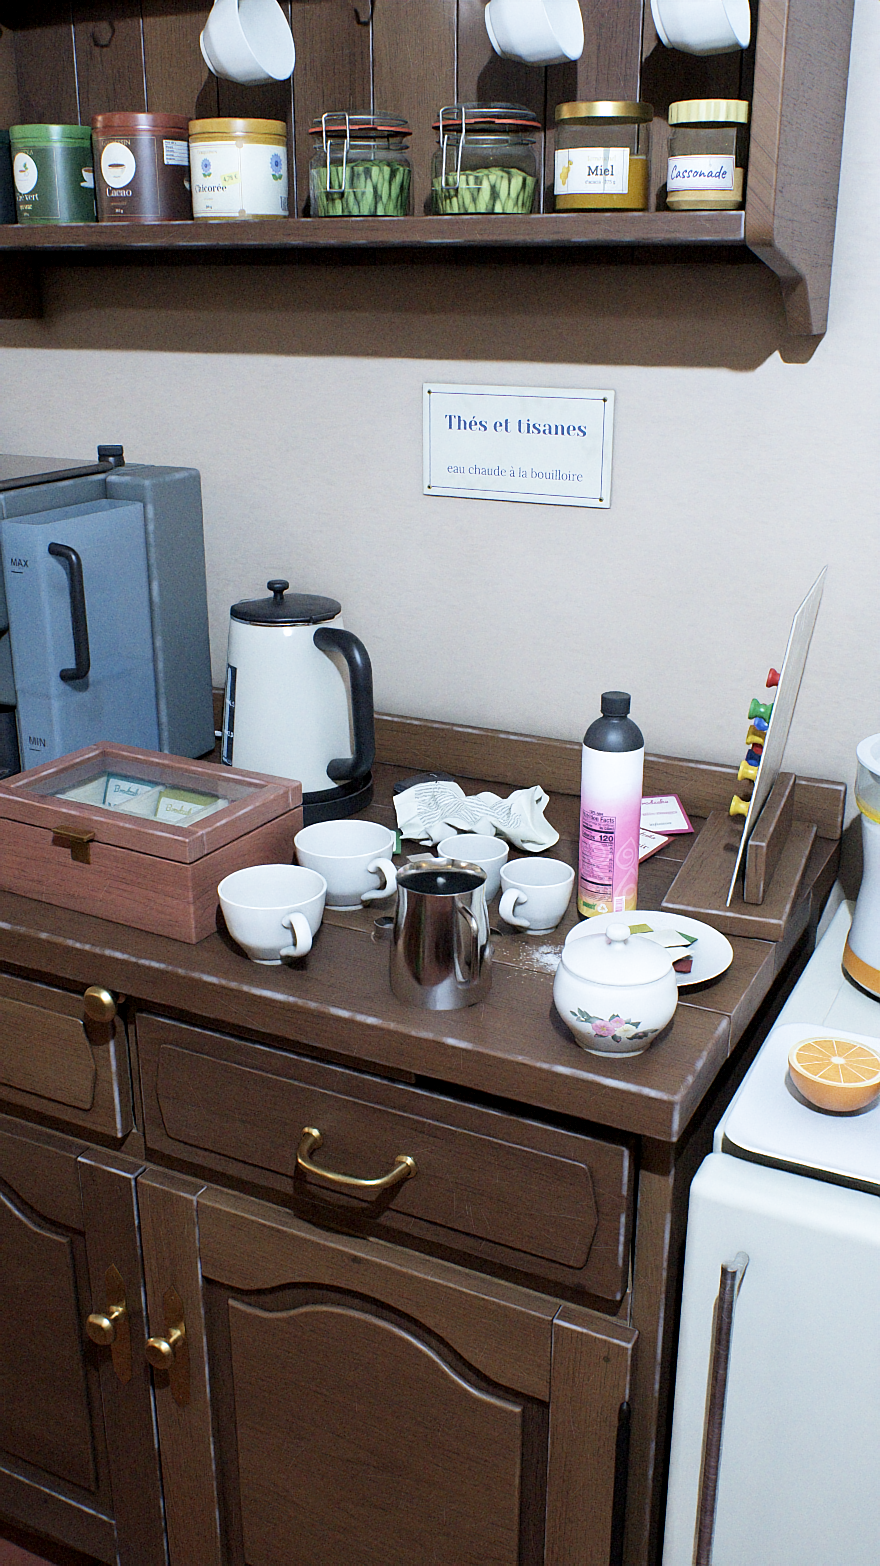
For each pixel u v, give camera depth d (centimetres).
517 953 121.1
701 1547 103.5
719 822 144.0
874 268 129.1
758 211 110.1
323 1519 134.4
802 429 136.3
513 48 122.0
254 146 133.5
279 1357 130.2
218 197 134.8
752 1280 99.7
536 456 149.0
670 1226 108.6
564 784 157.4
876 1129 103.8
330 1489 132.6
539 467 149.3
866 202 127.8
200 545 160.7
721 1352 97.3
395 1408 125.3
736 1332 101.6
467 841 132.8
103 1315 135.8
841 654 141.1
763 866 123.8
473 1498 124.2
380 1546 131.8
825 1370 99.2
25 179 144.4
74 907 128.8
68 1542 154.9
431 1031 108.6
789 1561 105.8
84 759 139.5
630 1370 111.7
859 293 130.4
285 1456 134.1
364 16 142.1
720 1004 112.6
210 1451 138.6
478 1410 120.7
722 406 139.1
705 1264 101.1
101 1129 131.7
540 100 136.8
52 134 142.4
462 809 143.0
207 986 117.2
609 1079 102.2
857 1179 97.6
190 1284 132.3
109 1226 135.1
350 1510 132.2
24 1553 168.6
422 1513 127.8
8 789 130.5
